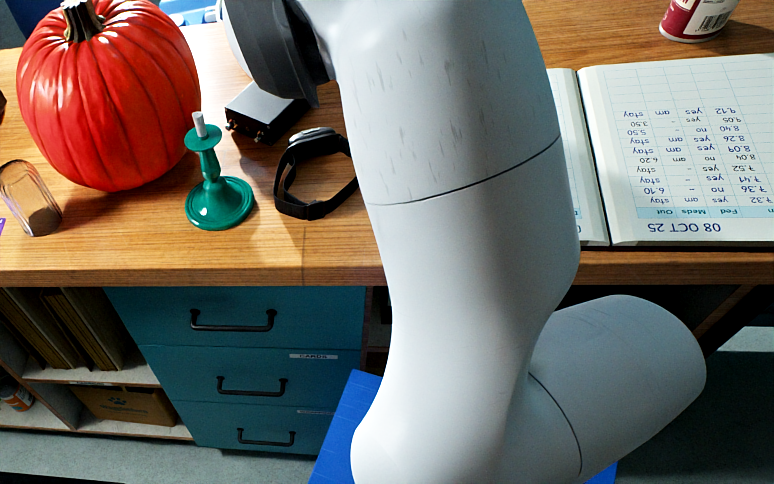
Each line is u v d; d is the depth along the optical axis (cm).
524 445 34.9
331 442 77.0
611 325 37.3
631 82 73.8
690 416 139.8
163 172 80.6
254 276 75.4
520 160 28.5
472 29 26.6
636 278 64.7
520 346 32.3
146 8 72.6
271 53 35.4
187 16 164.0
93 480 165.4
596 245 64.2
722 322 77.6
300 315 88.9
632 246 63.2
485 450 34.5
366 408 78.3
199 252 76.8
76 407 163.4
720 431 136.8
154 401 142.4
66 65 69.0
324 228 74.3
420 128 28.6
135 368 129.4
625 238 63.0
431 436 35.5
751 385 140.4
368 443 38.7
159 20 72.3
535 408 35.2
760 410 137.2
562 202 30.3
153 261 77.8
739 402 139.1
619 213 64.7
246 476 156.4
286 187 78.1
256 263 73.8
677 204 63.5
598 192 67.2
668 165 66.3
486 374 33.2
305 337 94.7
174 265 76.6
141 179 79.4
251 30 35.3
